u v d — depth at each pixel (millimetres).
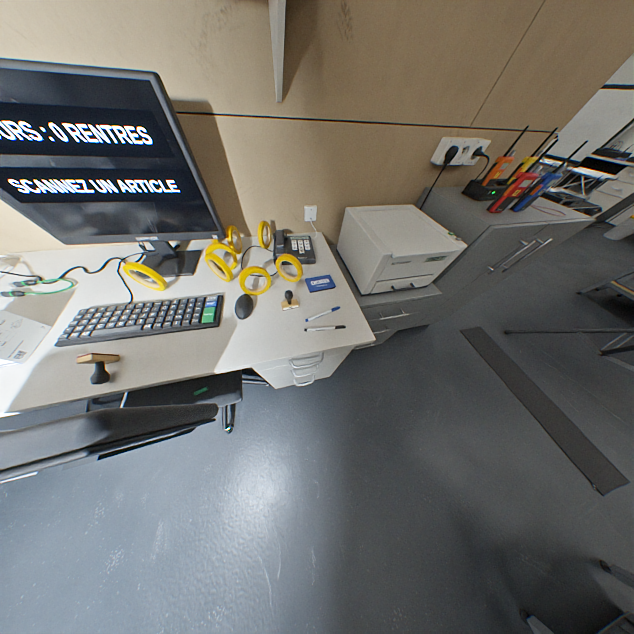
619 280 1532
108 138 339
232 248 610
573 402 1106
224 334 458
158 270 577
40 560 651
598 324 1525
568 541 749
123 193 417
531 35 456
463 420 1011
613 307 1669
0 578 624
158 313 468
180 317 459
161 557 669
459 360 1243
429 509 785
